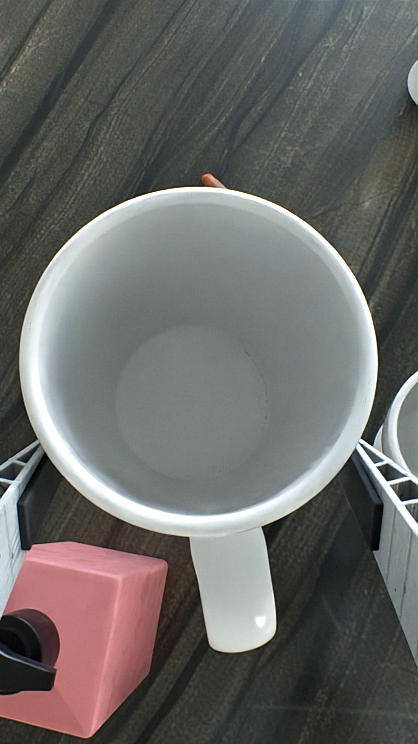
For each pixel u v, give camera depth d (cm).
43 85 53.7
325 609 40.1
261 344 20.7
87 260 14.7
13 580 12.3
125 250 15.8
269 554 41.4
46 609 29.6
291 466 16.3
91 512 43.7
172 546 42.4
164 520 12.8
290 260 15.7
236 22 52.7
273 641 40.0
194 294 19.7
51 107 53.0
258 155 49.1
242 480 18.9
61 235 49.6
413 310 44.3
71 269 14.2
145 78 52.4
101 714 29.4
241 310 20.0
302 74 50.5
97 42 54.1
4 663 24.3
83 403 17.9
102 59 53.6
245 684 39.6
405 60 49.6
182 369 21.8
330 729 38.3
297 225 14.3
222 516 12.9
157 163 50.2
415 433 38.9
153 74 52.4
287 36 51.7
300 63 50.8
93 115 52.2
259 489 16.5
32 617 27.9
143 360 21.5
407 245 45.6
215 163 49.5
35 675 24.3
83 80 53.2
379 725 38.0
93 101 52.5
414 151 47.5
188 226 15.7
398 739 37.6
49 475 14.5
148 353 21.5
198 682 40.0
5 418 46.3
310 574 40.8
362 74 49.8
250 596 14.2
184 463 20.9
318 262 14.6
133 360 21.3
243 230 15.5
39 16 55.8
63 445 13.1
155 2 54.4
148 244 16.2
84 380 18.2
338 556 40.8
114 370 20.5
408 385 31.7
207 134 50.2
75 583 30.1
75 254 14.0
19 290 48.9
